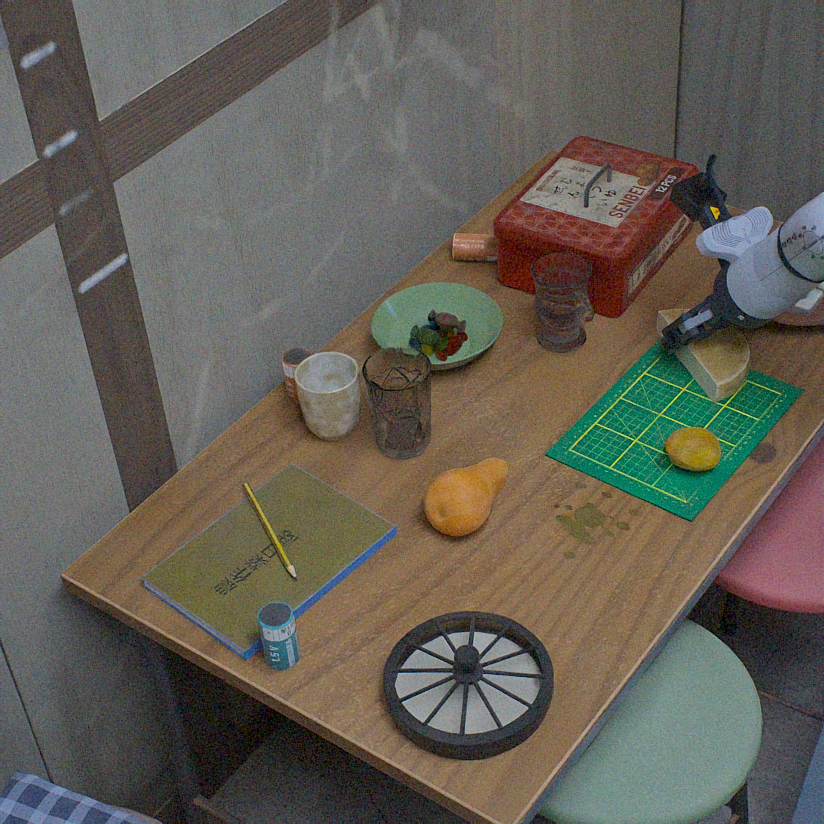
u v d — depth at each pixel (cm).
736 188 246.5
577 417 167.8
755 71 231.9
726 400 167.9
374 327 175.9
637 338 177.3
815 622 216.3
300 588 150.0
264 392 178.6
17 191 136.2
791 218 146.5
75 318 148.1
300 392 163.3
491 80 195.4
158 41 144.1
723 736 154.5
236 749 201.9
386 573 152.4
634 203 182.0
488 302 178.3
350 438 167.7
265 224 167.5
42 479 152.4
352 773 202.4
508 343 178.2
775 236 152.5
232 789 201.7
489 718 137.6
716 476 159.2
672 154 249.4
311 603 149.6
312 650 145.6
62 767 172.0
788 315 177.1
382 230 187.0
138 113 145.2
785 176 239.5
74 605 163.6
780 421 165.2
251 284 169.2
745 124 238.5
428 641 144.7
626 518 155.9
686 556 151.5
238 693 197.5
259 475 164.2
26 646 159.5
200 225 158.5
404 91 180.3
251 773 203.4
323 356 166.7
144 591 152.7
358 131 175.6
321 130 169.8
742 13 227.6
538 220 180.7
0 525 149.8
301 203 171.5
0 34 128.3
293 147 166.7
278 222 169.3
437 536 155.7
